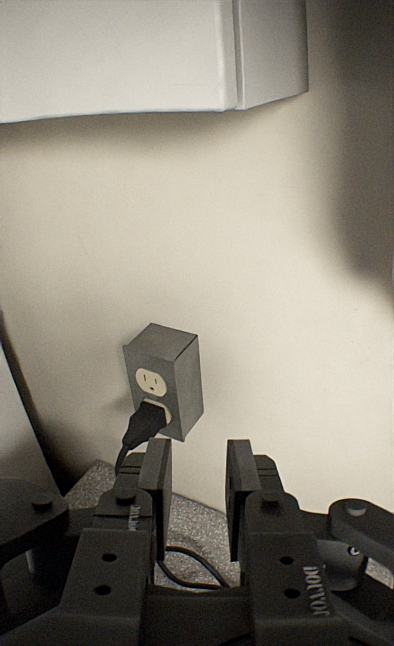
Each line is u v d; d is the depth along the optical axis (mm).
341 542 91
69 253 490
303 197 335
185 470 599
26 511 92
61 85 227
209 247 400
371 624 82
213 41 179
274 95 237
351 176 308
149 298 466
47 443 770
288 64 246
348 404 414
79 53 211
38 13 207
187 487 620
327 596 61
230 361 457
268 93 230
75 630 50
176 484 629
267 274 386
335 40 259
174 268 431
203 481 593
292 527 90
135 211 418
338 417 427
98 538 77
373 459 433
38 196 468
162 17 182
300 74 267
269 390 452
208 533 577
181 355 438
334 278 357
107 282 484
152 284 454
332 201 325
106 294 494
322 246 348
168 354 435
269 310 404
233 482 114
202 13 173
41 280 538
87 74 216
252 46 201
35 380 671
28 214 490
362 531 87
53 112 240
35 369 654
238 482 114
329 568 93
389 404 391
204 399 505
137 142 377
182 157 365
